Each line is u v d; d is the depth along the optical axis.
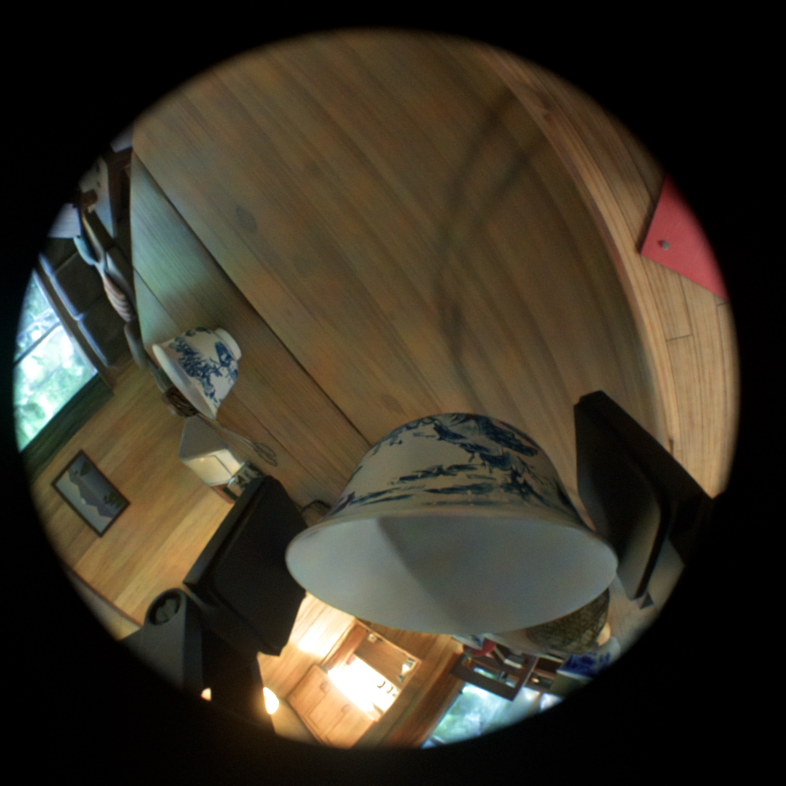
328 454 0.301
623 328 0.079
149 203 0.182
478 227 0.087
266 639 0.058
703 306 0.509
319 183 0.106
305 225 0.124
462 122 0.066
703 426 0.671
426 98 0.066
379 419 0.200
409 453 0.068
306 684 2.446
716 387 0.584
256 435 0.426
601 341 0.087
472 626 0.086
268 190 0.120
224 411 0.452
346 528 0.090
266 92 0.084
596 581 0.058
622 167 0.455
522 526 0.095
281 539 0.077
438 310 0.119
